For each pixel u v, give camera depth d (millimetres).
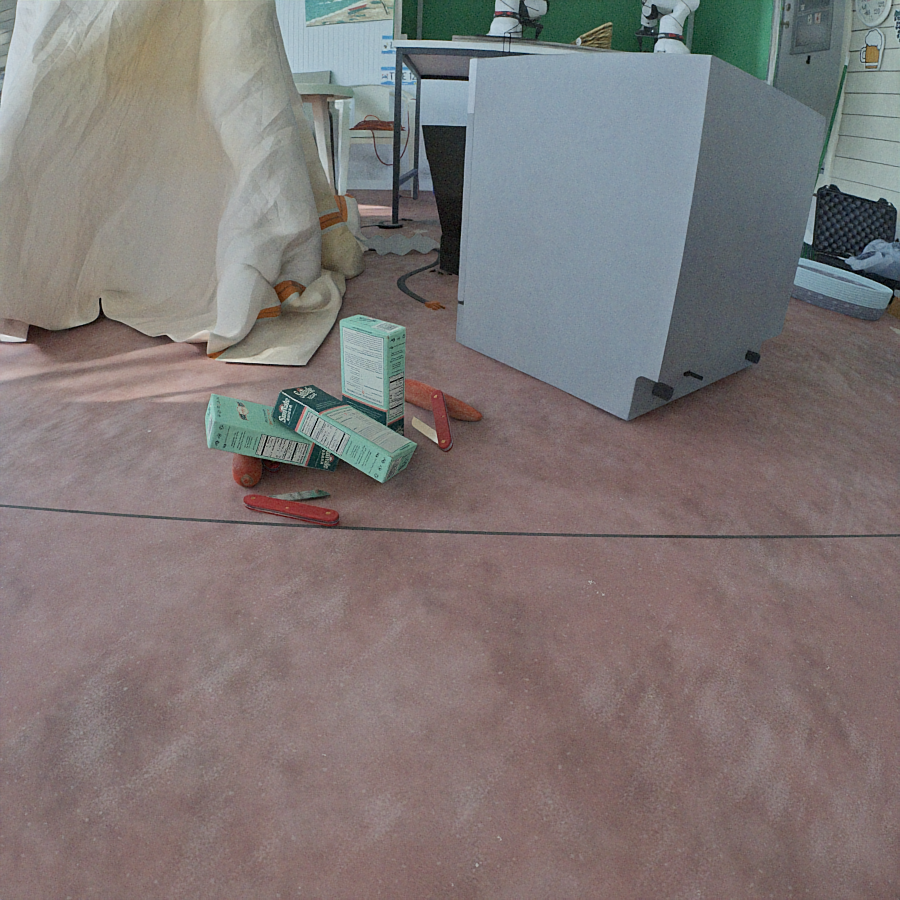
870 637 531
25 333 1179
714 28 2755
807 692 475
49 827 329
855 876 315
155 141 1312
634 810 385
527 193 934
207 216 1357
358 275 1740
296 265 1344
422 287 1632
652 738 442
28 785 354
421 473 781
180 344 1184
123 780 377
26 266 1065
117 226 1326
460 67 2906
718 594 594
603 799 395
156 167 1339
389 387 779
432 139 1539
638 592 597
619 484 779
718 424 959
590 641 537
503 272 1041
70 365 1080
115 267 1369
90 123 1098
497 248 1033
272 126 1217
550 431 902
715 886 327
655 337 838
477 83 927
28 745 385
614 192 805
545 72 814
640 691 485
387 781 405
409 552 640
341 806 384
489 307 1100
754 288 971
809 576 620
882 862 319
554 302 971
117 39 1053
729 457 860
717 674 499
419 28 3166
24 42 1202
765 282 997
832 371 1266
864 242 2311
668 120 695
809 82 2867
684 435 915
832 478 820
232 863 335
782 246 989
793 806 376
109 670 466
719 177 739
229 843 348
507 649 526
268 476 757
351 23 3718
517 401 991
